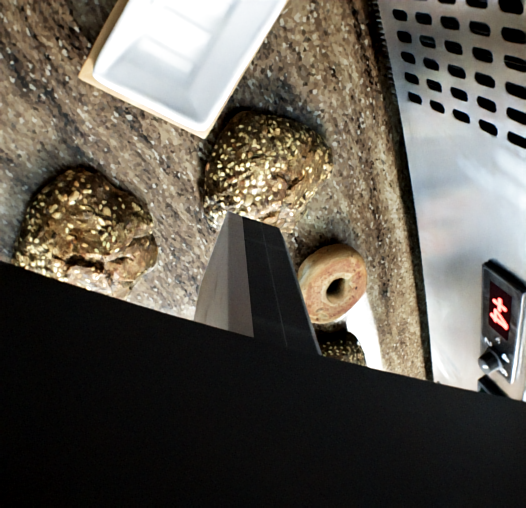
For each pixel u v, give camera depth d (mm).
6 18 254
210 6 283
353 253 445
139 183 351
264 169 345
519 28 182
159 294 409
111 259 333
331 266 436
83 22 276
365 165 430
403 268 525
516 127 219
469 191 289
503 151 238
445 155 295
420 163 331
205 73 302
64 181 310
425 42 281
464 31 217
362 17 353
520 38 202
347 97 386
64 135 309
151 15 273
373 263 500
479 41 211
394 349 600
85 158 324
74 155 319
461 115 284
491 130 260
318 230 446
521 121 234
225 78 292
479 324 361
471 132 257
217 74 296
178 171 360
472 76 230
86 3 271
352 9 347
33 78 281
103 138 322
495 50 204
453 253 349
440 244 363
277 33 334
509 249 277
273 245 83
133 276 355
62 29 273
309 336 56
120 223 333
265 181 349
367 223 467
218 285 71
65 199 308
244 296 60
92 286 331
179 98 297
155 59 288
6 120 286
